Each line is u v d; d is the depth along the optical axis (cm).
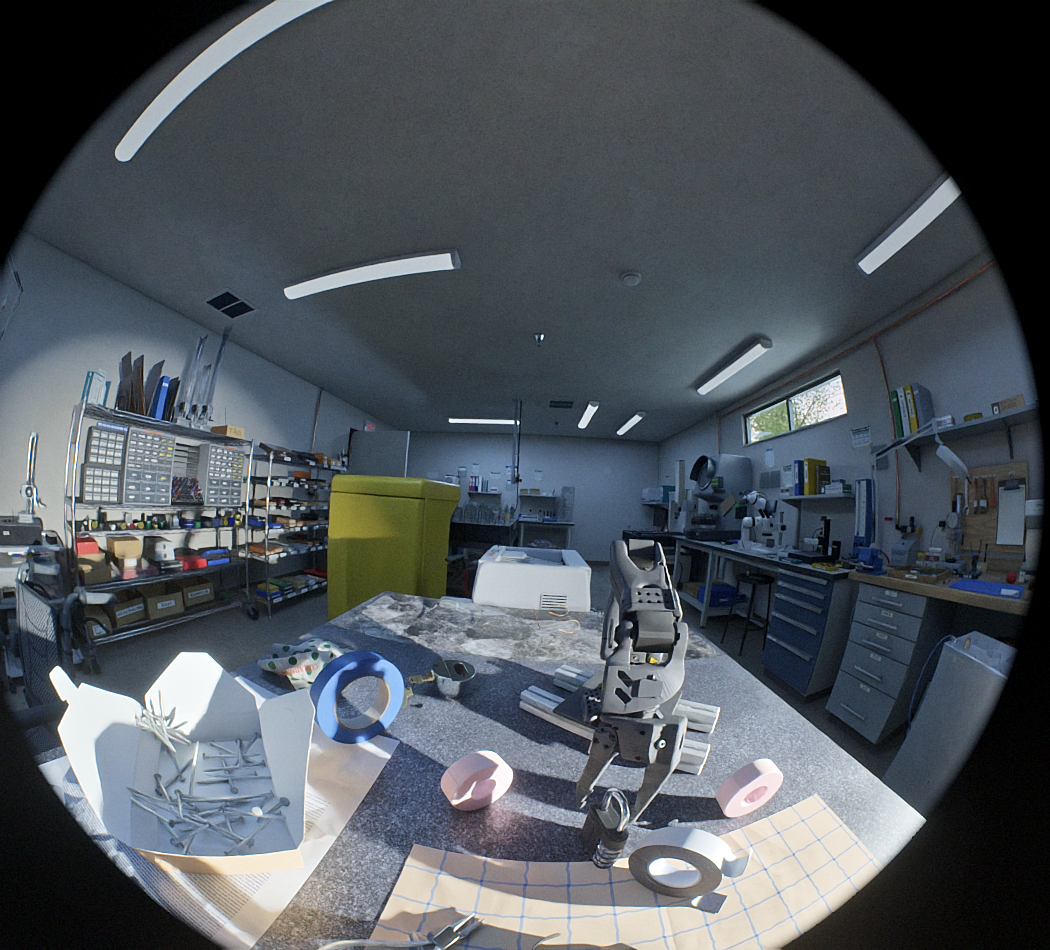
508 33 27.1
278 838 10.8
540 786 24.4
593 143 71.5
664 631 20.6
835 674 100.1
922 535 72.0
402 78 42.9
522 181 95.9
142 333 120.4
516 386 359.5
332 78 35.3
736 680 40.9
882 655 58.3
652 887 8.7
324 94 41.3
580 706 35.9
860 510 116.4
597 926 6.0
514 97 54.4
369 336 242.7
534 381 339.7
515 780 25.4
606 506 594.7
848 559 117.9
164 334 142.1
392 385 369.3
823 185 43.5
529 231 127.3
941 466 58.5
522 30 25.6
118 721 8.5
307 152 66.5
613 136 66.2
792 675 119.2
